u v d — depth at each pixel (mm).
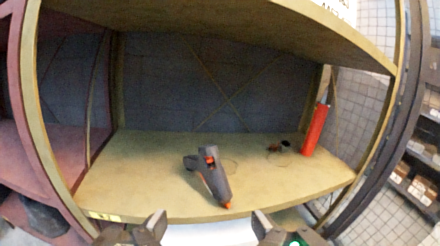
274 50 590
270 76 628
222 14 238
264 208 303
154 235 84
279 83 650
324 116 480
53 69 366
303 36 281
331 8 240
